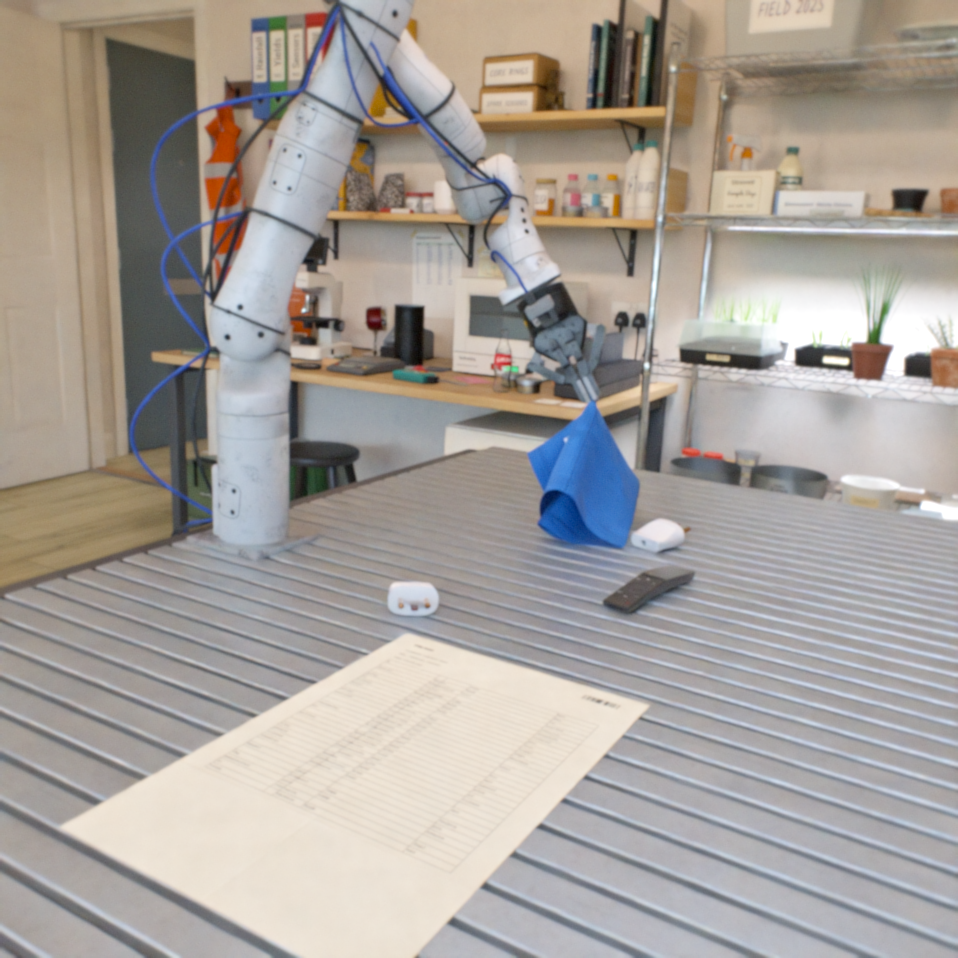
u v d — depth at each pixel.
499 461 1.813
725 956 0.558
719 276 2.871
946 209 2.408
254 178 3.722
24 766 0.731
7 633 0.953
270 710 0.819
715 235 2.855
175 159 4.949
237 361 1.233
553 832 0.675
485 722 0.814
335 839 0.647
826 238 2.700
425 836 0.655
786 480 2.467
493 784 0.721
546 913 0.593
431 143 1.256
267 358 1.235
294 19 3.137
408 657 0.935
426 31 3.222
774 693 0.896
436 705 0.840
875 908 0.606
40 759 0.731
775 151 2.726
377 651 0.945
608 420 2.584
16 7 4.115
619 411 2.644
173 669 0.889
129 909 0.575
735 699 0.878
